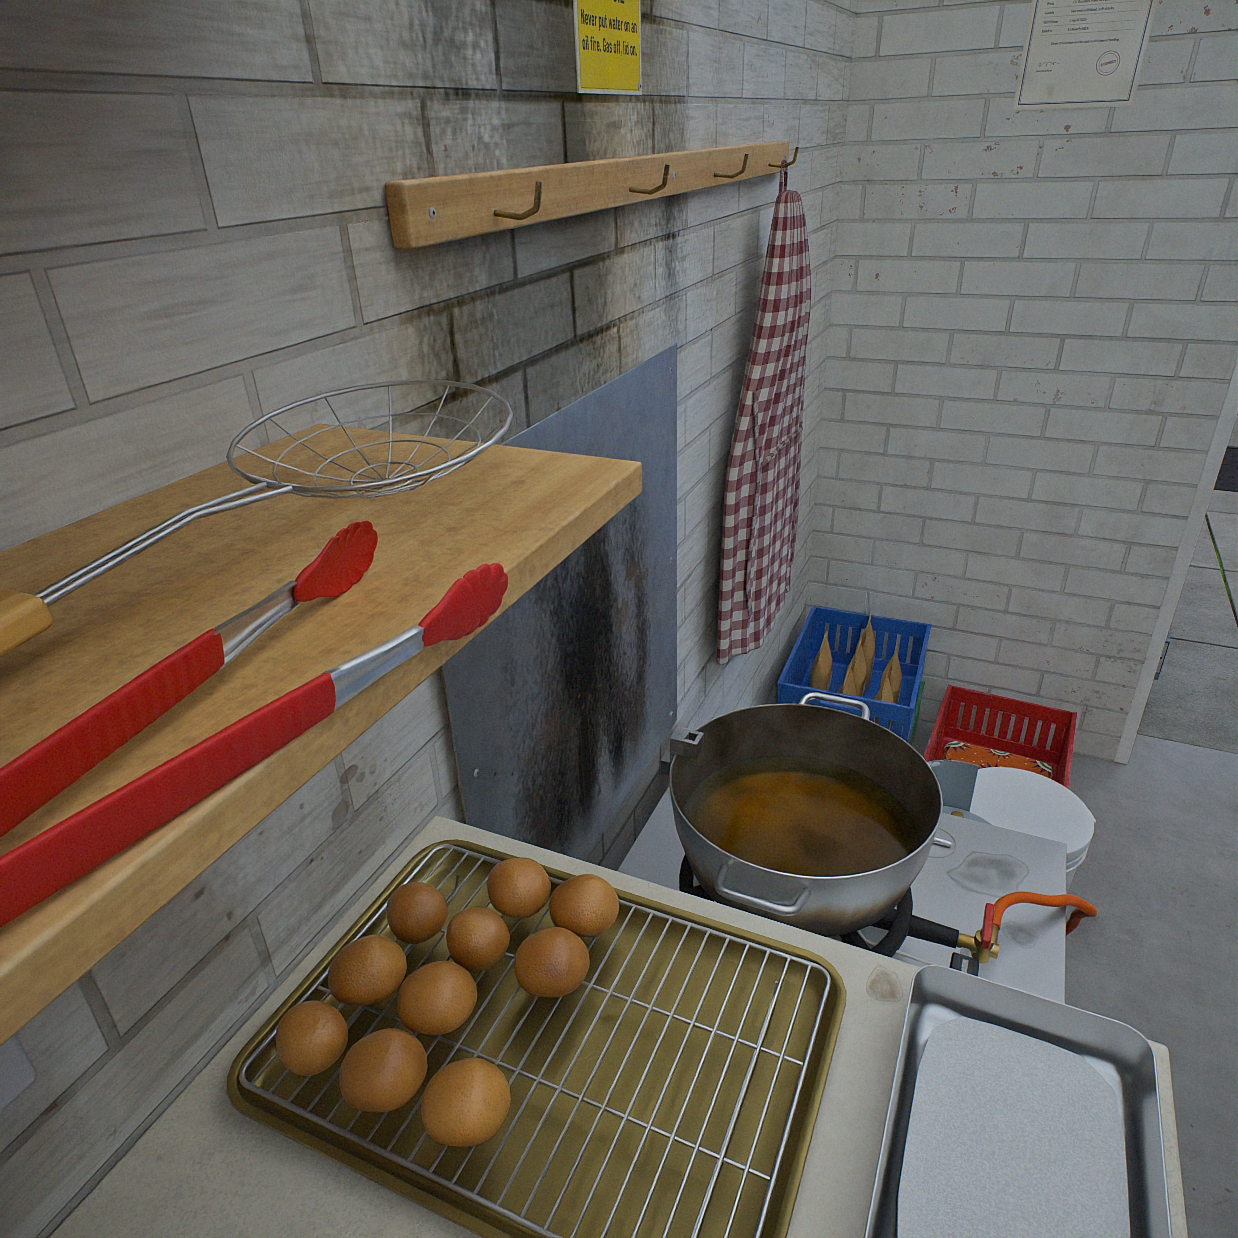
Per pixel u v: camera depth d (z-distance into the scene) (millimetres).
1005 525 2130
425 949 710
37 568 420
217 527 458
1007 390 1993
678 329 1218
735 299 1420
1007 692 2322
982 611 2250
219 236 525
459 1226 533
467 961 647
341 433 597
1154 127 1686
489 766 914
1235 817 2098
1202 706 2487
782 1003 657
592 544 1050
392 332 679
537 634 961
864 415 2149
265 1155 574
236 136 525
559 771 1079
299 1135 566
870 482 2218
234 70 516
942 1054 604
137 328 488
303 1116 575
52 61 427
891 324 2031
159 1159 575
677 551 1377
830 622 2358
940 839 1264
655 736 1395
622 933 718
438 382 539
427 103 672
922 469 2150
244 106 526
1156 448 1925
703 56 1132
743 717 1182
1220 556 3310
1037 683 2277
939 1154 548
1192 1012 1653
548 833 1081
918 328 2011
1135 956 1763
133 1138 588
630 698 1261
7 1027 220
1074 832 1709
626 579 1168
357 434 594
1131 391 1895
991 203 1846
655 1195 543
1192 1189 1387
